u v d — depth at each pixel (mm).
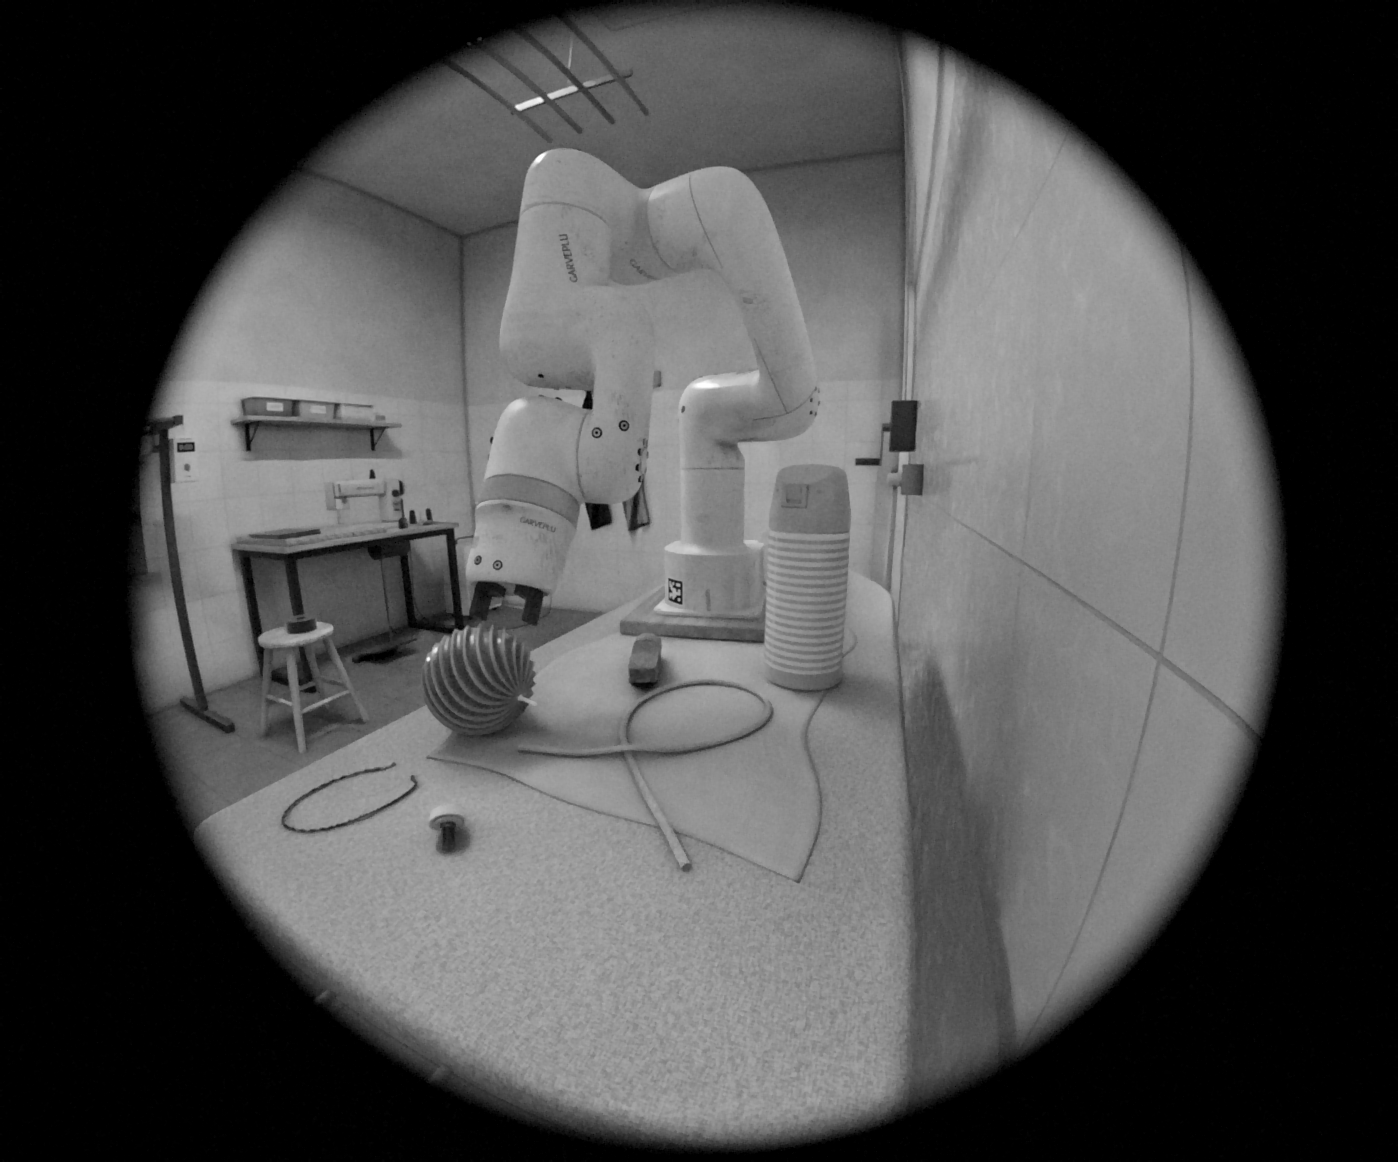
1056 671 260
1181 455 148
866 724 373
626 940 193
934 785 665
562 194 362
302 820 250
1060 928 202
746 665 489
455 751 330
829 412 3058
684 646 543
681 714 389
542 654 520
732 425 557
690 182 388
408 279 3277
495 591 370
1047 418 296
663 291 3248
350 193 2725
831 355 2991
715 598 588
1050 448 290
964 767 481
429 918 197
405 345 3333
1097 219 202
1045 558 293
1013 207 358
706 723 375
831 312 2942
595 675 465
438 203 3119
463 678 319
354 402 3018
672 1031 155
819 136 2537
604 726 371
